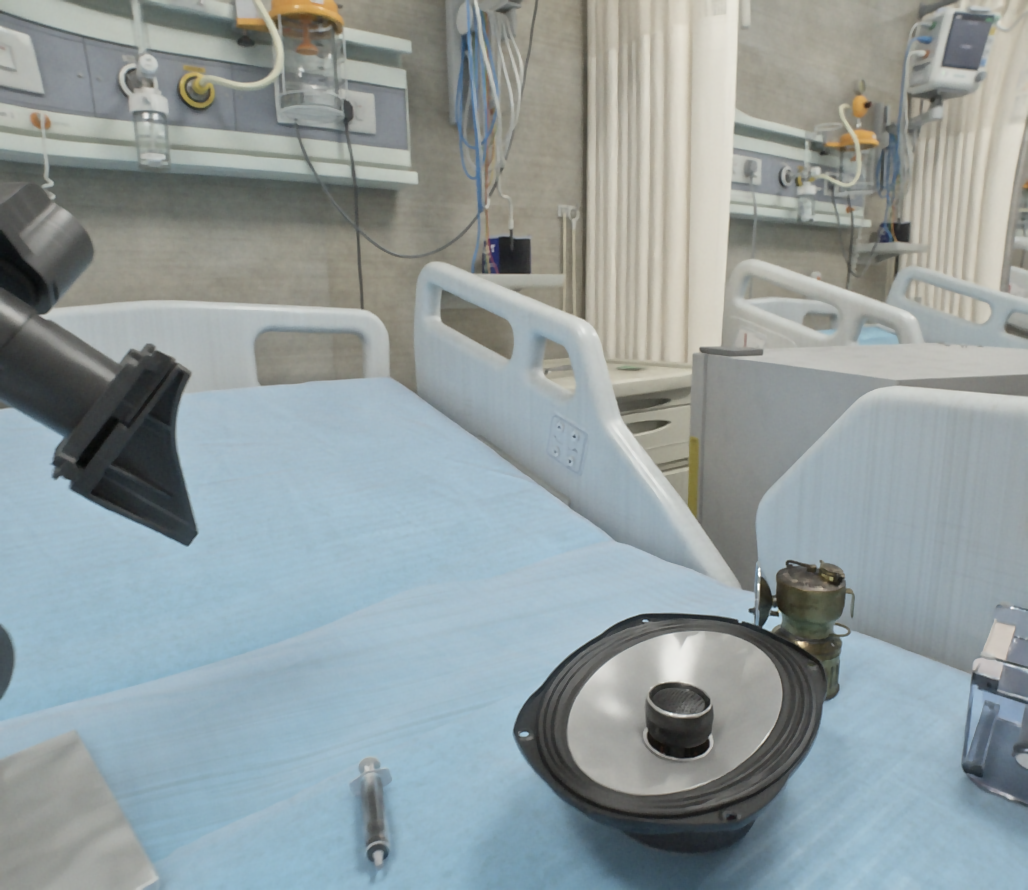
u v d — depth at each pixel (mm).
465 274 1256
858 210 2762
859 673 576
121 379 411
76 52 1214
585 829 412
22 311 397
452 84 1689
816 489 727
